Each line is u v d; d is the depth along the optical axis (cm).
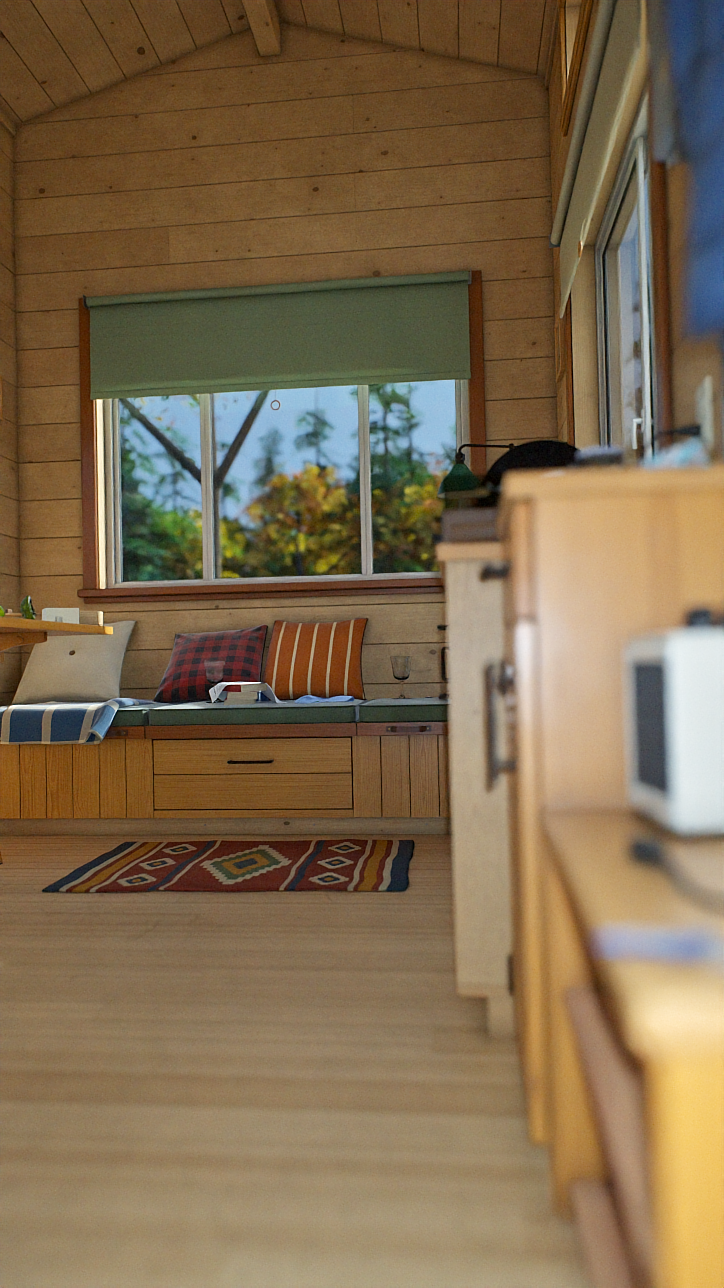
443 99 382.7
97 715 323.6
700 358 153.0
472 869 147.7
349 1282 90.7
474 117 381.1
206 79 394.4
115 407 407.1
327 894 241.4
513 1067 137.1
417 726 311.2
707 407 147.1
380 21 372.7
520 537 103.2
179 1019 158.6
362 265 385.1
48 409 399.4
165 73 396.8
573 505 102.3
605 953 54.9
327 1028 153.2
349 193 386.4
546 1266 92.4
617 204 281.3
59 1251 96.6
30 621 250.2
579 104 243.7
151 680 391.7
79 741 321.3
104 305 394.5
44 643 384.4
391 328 379.8
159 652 391.6
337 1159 113.0
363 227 385.4
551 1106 101.3
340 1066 138.8
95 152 399.3
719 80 73.0
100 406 401.1
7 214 396.9
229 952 194.8
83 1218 102.2
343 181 386.7
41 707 330.5
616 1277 83.9
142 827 333.2
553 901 100.4
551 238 320.7
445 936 202.5
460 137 381.6
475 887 147.6
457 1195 104.9
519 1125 120.2
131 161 397.4
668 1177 44.4
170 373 390.1
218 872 268.1
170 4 366.7
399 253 383.4
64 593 396.9
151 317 391.8
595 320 319.7
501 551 147.4
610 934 54.1
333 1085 132.6
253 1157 113.9
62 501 397.8
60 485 398.1
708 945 50.1
